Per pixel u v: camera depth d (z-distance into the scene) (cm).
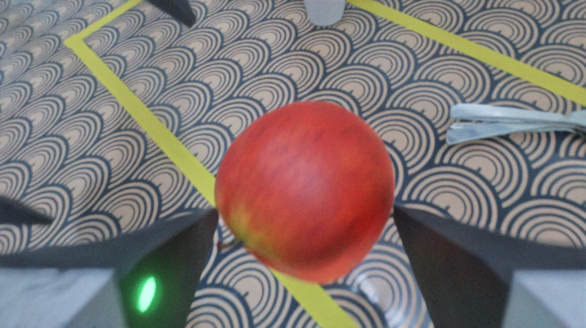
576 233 23.1
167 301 7.0
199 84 37.9
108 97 39.5
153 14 47.4
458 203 25.7
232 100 35.7
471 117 27.2
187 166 32.0
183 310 7.9
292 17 41.5
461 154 27.8
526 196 25.1
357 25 38.6
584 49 31.3
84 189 32.8
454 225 7.9
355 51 36.4
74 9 52.1
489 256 5.6
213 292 25.3
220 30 42.6
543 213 24.2
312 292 24.1
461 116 27.3
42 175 34.7
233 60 39.1
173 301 7.3
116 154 34.5
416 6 38.6
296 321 23.3
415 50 34.9
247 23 42.4
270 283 24.9
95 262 5.7
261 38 40.4
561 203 24.4
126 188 31.9
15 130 39.3
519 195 25.2
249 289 25.0
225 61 39.3
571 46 31.7
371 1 40.4
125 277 5.4
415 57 34.4
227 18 43.8
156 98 37.9
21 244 30.6
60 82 42.7
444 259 7.1
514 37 33.5
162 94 38.1
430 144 28.8
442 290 7.2
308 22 40.4
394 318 22.3
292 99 34.3
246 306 24.4
